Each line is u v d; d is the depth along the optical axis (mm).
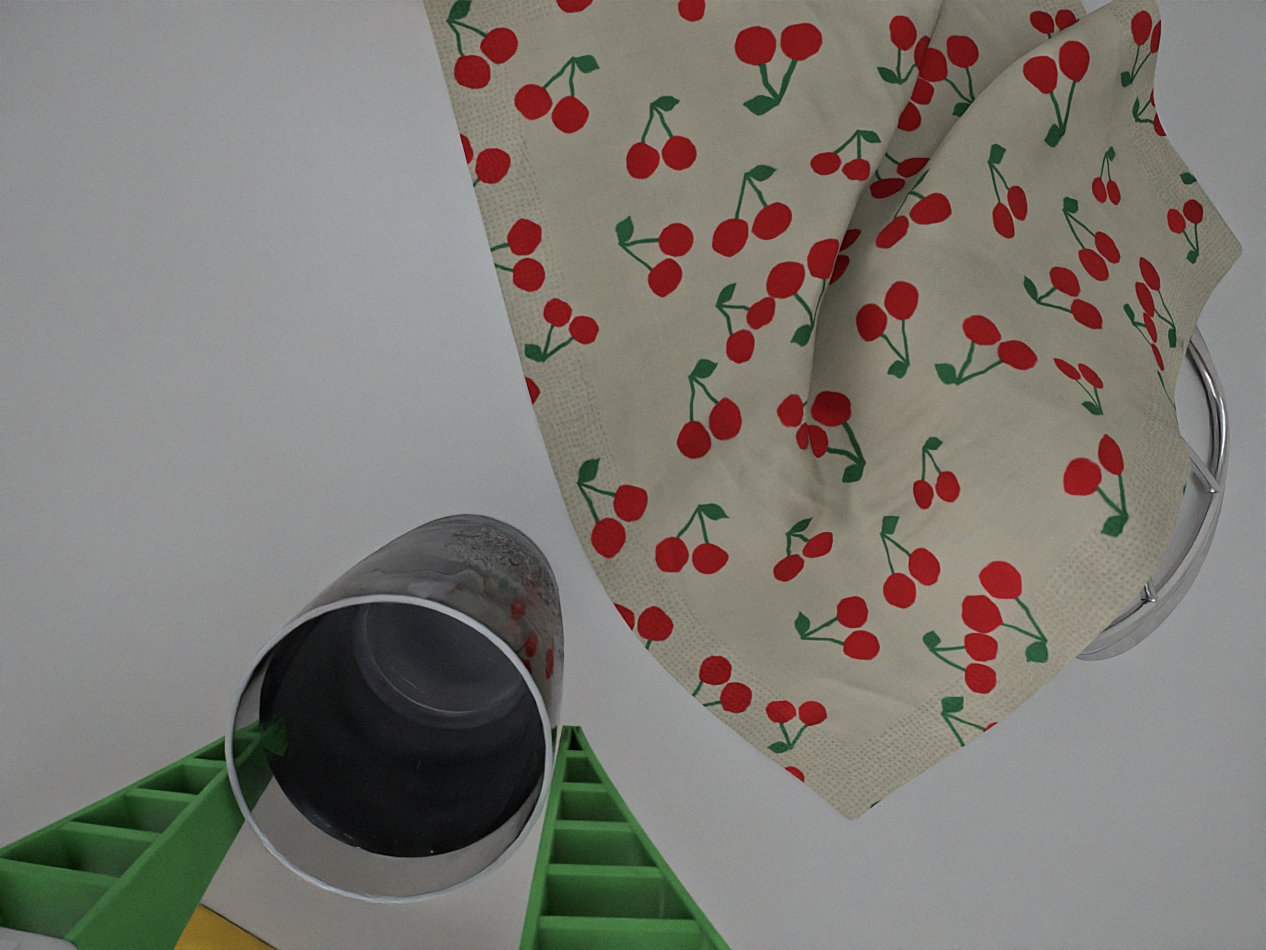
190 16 250
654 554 278
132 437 256
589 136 268
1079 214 269
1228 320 303
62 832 114
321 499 265
